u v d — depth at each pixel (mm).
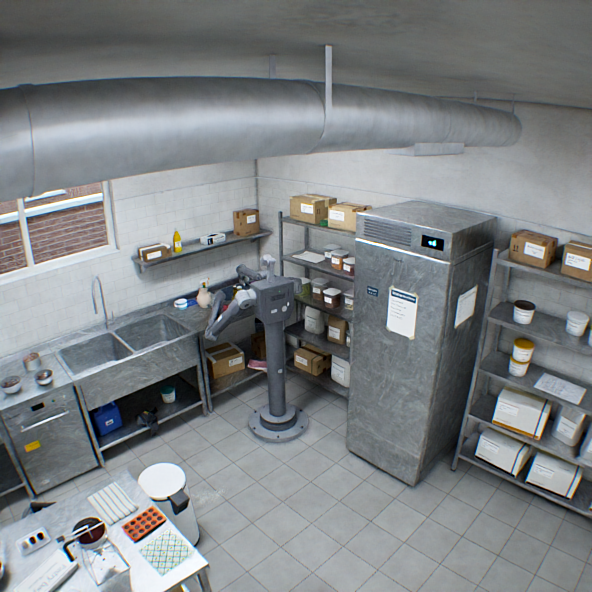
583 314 2514
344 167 3711
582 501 2628
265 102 989
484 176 2852
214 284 4555
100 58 981
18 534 1672
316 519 2942
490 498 3020
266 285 3374
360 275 2951
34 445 2819
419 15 683
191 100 856
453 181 3037
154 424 3619
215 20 730
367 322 3028
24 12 482
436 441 3175
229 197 4379
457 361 2981
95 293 3610
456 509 2956
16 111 615
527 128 2519
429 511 2962
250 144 1013
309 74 1795
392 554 2629
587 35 623
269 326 3507
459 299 2692
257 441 3744
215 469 3408
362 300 3003
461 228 2477
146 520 1848
